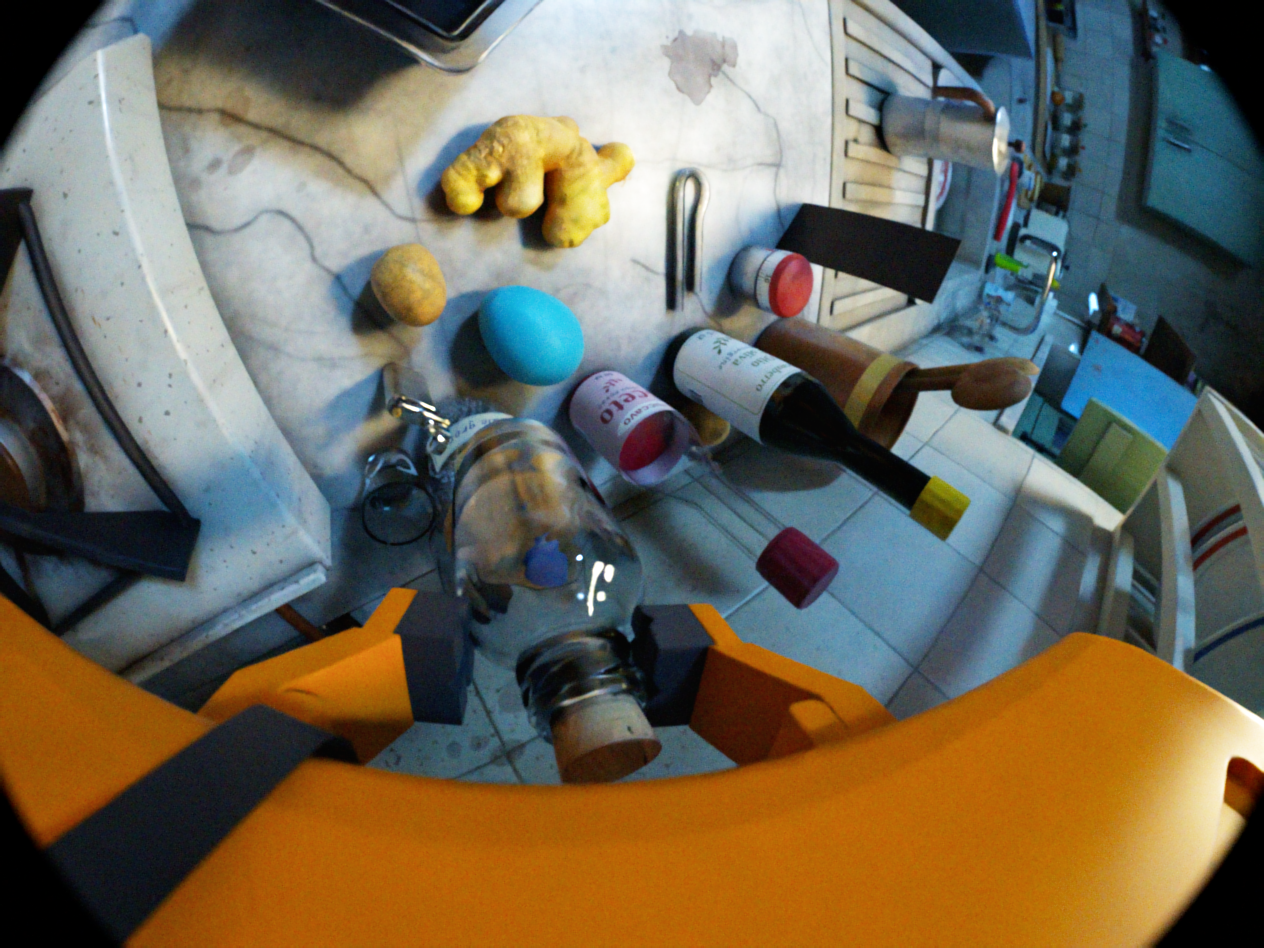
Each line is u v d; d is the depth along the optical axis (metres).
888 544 0.359
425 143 0.166
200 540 0.135
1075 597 0.258
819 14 0.209
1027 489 0.381
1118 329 0.569
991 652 0.251
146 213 0.065
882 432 0.408
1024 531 0.336
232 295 0.145
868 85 0.301
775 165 0.301
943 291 0.684
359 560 0.286
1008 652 0.245
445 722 0.053
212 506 0.134
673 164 0.256
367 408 0.235
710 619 0.068
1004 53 0.565
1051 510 0.348
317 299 0.181
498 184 0.190
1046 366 0.792
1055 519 0.337
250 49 0.071
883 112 0.325
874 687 0.258
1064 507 0.347
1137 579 0.246
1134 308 0.657
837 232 0.314
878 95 0.317
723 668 0.057
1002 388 0.214
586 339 0.306
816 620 0.312
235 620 0.155
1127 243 0.801
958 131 0.268
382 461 0.239
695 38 0.194
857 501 0.407
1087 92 0.534
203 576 0.142
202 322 0.117
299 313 0.178
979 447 0.451
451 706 0.053
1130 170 0.587
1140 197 0.614
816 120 0.290
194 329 0.109
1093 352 0.601
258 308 0.160
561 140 0.180
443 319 0.236
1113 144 0.589
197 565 0.137
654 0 0.162
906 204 0.466
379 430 0.248
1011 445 0.447
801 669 0.052
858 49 0.263
